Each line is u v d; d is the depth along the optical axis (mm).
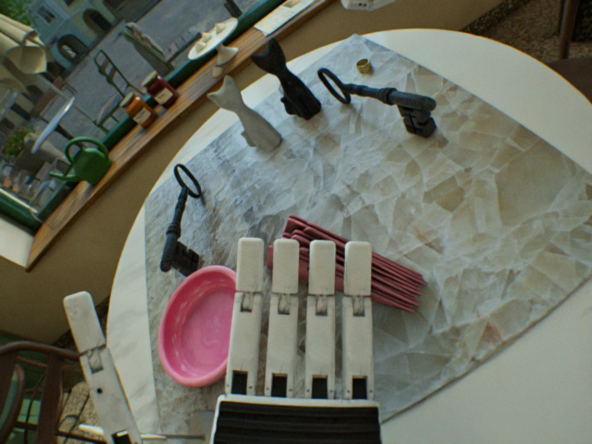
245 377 152
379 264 234
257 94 548
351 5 294
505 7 1288
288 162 402
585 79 514
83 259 1455
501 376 180
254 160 443
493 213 238
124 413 125
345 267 171
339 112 402
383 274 237
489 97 296
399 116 345
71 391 1581
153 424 301
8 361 579
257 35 1171
